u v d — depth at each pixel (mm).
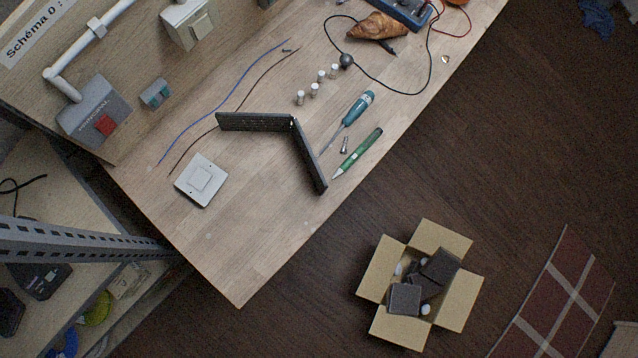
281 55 876
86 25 459
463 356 1504
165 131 840
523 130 1743
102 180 1180
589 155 1706
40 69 442
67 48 459
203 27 606
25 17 360
